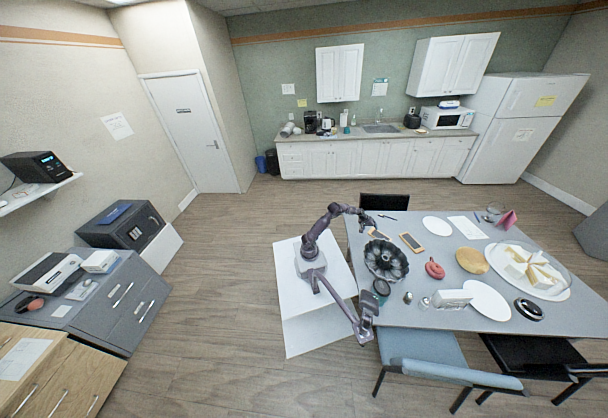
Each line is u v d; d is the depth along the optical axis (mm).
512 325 796
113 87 1754
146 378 1164
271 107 2974
